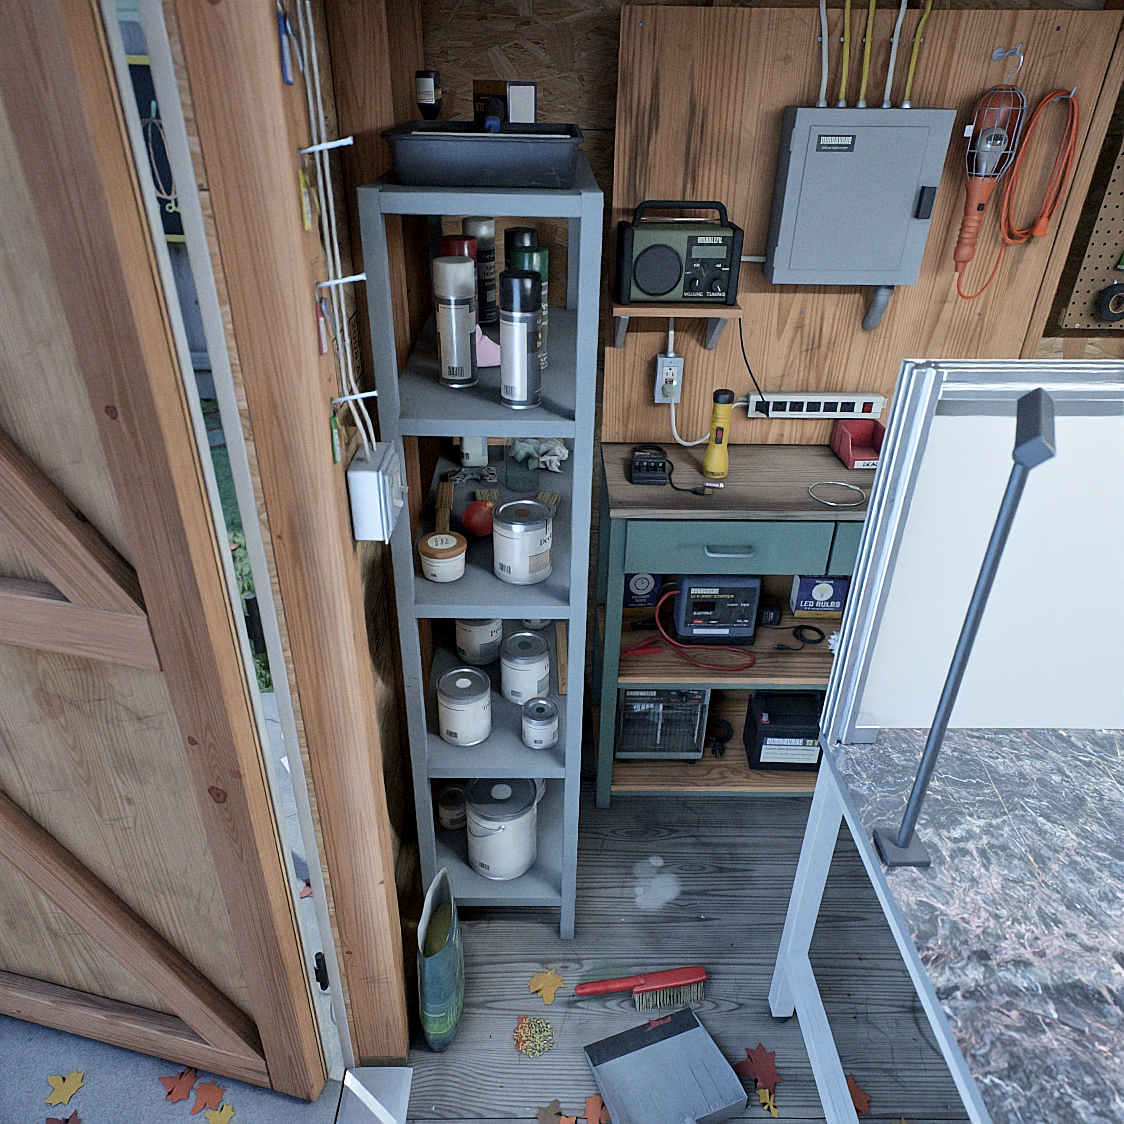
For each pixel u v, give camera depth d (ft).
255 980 4.729
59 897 4.820
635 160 5.887
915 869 3.882
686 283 5.859
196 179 2.856
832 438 6.874
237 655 3.699
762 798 7.567
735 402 6.729
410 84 5.696
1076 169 6.029
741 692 8.305
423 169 3.859
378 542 5.839
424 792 5.540
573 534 4.592
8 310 3.111
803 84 5.676
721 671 6.797
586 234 3.822
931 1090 5.448
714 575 6.848
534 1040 5.650
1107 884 3.840
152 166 13.779
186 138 2.795
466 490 6.130
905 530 4.085
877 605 4.141
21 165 2.819
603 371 6.992
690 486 6.259
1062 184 5.975
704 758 7.617
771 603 7.684
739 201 6.029
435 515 5.779
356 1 4.346
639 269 5.787
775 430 6.900
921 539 4.112
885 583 4.078
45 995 5.516
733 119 5.771
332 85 4.524
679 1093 5.380
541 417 4.309
